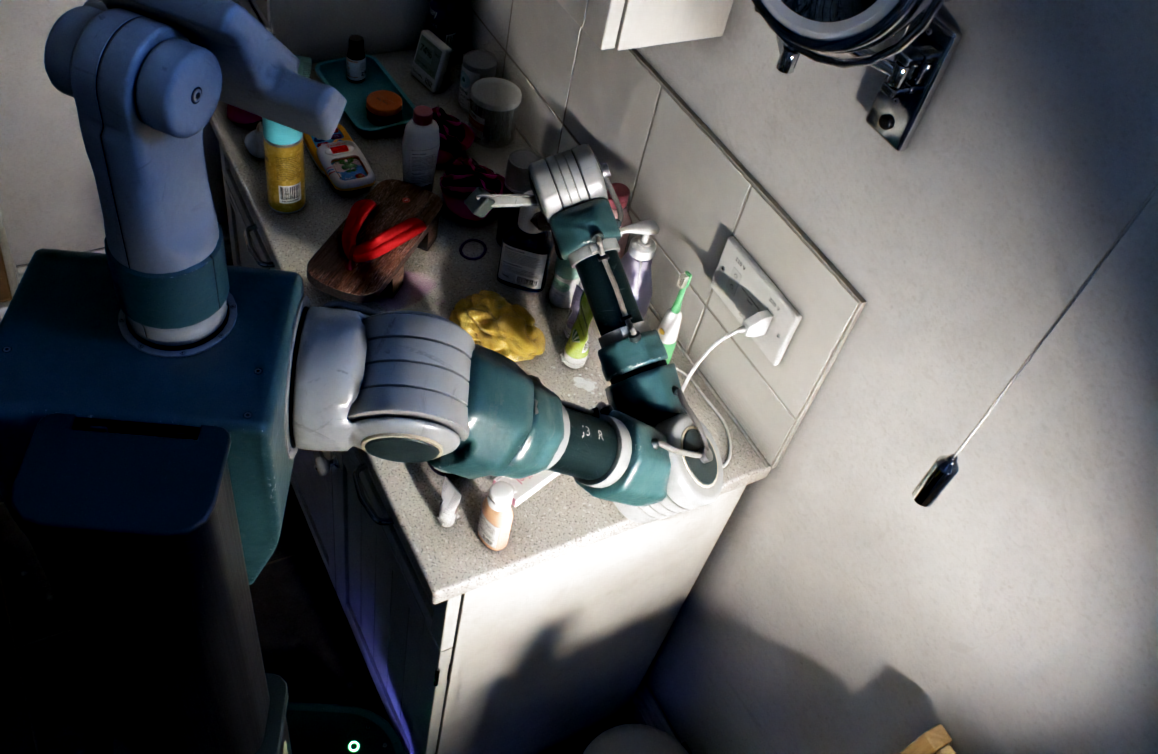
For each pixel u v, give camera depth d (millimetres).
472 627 1234
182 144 587
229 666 728
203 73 542
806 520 1251
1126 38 723
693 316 1342
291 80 592
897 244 989
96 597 630
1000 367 915
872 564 1157
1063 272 827
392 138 1591
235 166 1489
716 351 1316
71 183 2143
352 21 1675
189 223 623
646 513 1007
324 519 1813
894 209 980
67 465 589
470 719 1499
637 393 1007
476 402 764
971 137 874
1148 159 734
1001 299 893
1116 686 887
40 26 1861
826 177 1054
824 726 1337
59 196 2152
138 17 533
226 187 1768
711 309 1300
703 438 989
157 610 645
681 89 1242
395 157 1561
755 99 1122
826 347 1116
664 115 1275
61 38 527
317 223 1435
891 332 1030
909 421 1041
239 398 660
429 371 736
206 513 585
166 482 593
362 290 1290
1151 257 753
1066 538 897
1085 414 845
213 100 561
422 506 1155
